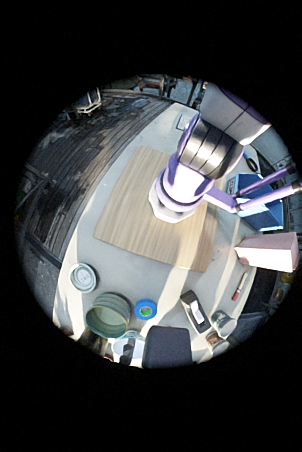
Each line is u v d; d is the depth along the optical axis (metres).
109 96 1.605
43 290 0.746
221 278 0.302
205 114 0.060
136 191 0.295
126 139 1.336
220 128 0.067
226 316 0.233
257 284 1.265
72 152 1.157
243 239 0.345
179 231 0.294
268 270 1.365
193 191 0.161
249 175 0.293
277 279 1.092
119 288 0.250
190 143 0.084
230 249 0.327
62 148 1.139
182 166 0.136
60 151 1.124
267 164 2.093
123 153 0.327
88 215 0.271
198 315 0.214
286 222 1.261
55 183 1.033
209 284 0.292
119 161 0.319
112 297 0.212
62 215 0.997
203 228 0.309
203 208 0.321
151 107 1.641
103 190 0.292
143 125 1.456
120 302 0.207
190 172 0.139
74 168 1.122
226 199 0.239
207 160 0.093
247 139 0.060
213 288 0.291
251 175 0.287
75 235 0.254
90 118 1.343
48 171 1.037
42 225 0.913
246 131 0.053
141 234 0.276
